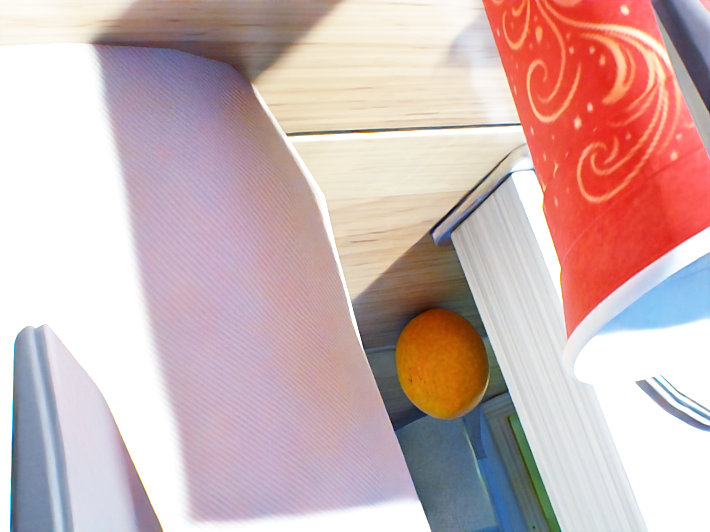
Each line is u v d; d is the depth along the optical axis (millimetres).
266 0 410
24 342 152
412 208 559
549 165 321
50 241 371
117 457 158
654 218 296
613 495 529
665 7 145
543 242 545
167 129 400
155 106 401
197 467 366
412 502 408
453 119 510
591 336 307
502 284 559
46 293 367
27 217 370
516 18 325
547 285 543
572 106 313
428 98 491
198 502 362
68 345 365
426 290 633
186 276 388
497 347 564
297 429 386
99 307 373
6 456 345
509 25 327
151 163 393
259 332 394
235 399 380
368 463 397
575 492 542
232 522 364
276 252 409
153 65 406
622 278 299
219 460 370
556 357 543
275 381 389
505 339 561
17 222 368
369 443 402
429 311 646
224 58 426
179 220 392
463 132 522
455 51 472
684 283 358
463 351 633
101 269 376
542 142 323
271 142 428
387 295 621
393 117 493
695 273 358
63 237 373
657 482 527
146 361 373
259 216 409
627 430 529
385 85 474
